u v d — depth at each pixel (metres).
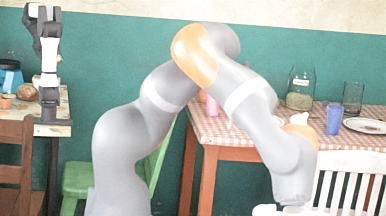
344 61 4.607
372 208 3.690
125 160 2.755
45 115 3.781
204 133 3.894
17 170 3.441
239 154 3.948
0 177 3.450
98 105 4.497
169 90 2.627
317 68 4.597
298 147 2.335
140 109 2.797
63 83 4.444
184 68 2.507
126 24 4.409
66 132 3.771
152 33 4.437
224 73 2.463
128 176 2.780
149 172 4.138
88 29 4.390
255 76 2.473
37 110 3.974
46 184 4.499
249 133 2.407
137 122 2.761
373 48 4.609
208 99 4.141
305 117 4.044
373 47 4.607
